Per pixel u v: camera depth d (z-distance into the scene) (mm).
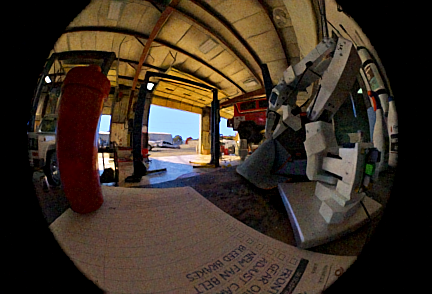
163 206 123
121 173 2339
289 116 138
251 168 238
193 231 82
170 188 194
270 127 247
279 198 141
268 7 1009
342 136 1746
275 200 138
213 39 2151
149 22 1513
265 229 80
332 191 60
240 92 7412
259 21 1686
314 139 104
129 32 1551
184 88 5951
